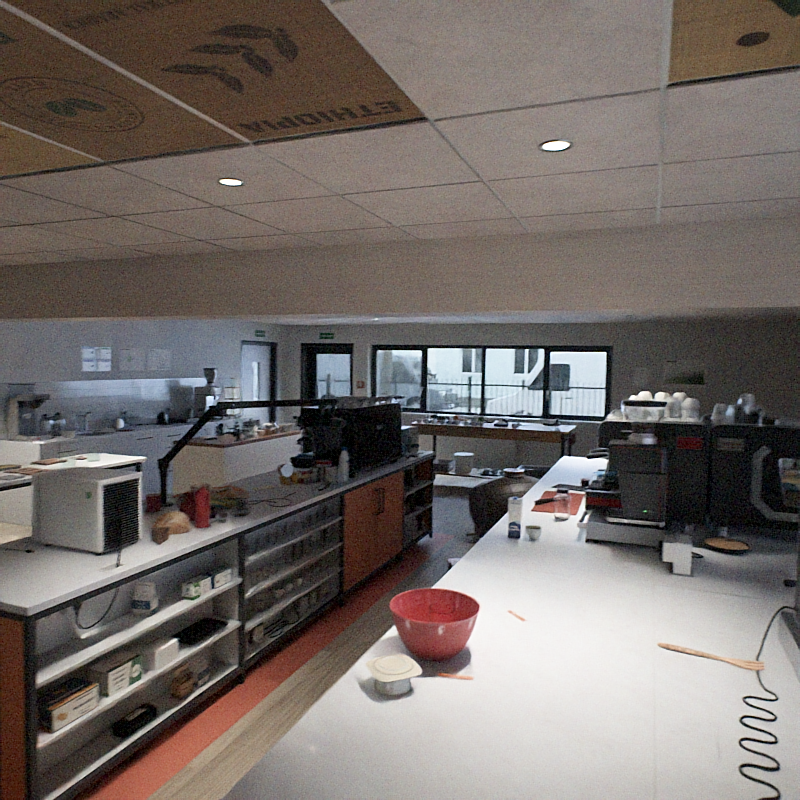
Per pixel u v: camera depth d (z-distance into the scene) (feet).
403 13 4.095
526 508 12.848
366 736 4.905
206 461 22.145
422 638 5.970
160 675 10.306
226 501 12.531
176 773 8.860
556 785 4.369
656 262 10.075
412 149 6.689
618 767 4.577
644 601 7.841
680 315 27.003
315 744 4.791
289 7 4.108
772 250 9.463
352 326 37.589
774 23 4.199
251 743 9.585
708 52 4.599
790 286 9.396
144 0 4.056
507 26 4.231
